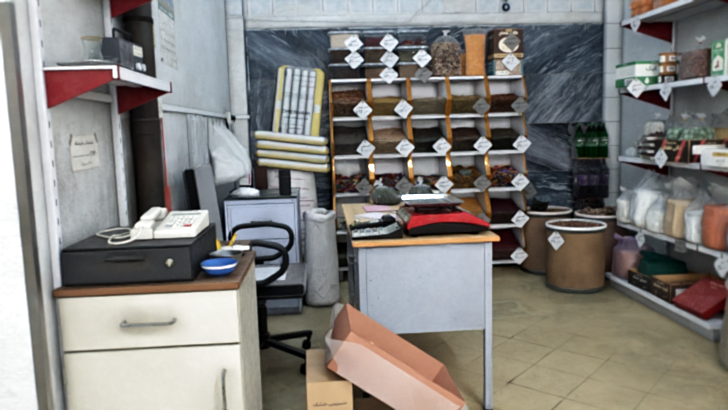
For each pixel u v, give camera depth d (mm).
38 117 1486
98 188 1871
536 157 4951
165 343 1551
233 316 1555
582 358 2999
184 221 1709
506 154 4920
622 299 3975
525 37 4829
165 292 1529
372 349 1921
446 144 4504
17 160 1406
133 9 2106
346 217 2989
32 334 1456
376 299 2385
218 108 4136
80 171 1736
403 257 2372
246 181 4183
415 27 4757
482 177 4552
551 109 4913
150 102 2162
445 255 2383
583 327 3453
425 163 4881
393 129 4771
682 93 4061
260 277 2933
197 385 1569
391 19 4733
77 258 1517
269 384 2800
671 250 4260
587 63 4889
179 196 2921
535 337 3315
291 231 3257
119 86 2011
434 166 4889
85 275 1523
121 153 2038
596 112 4943
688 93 3995
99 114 1903
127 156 2161
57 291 1507
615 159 4947
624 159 4110
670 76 3629
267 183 4211
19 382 1470
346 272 4956
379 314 2393
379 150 4540
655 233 3759
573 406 2493
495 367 2920
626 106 4812
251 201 3742
